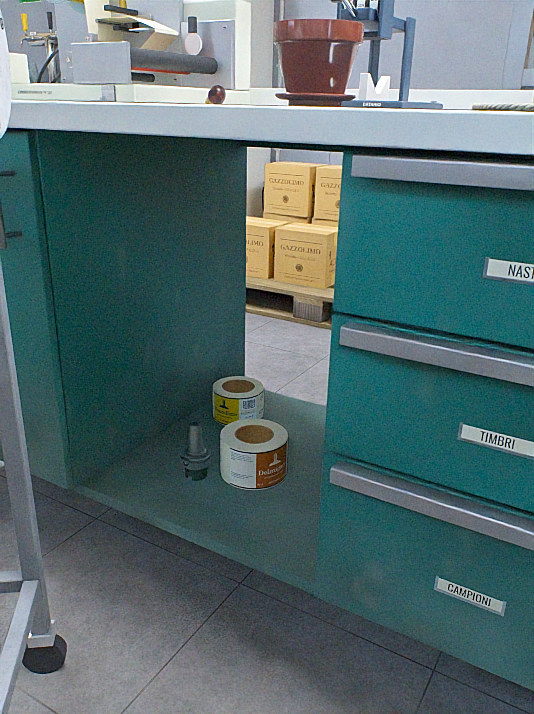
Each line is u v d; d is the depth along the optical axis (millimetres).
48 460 1246
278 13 3242
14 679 824
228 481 1279
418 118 657
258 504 1217
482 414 749
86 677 1052
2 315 819
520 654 826
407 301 754
